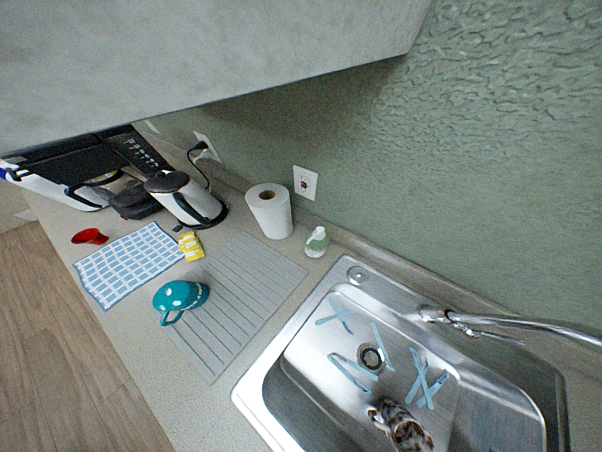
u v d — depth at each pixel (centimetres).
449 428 40.4
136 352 37.5
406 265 41.9
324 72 9.0
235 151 50.3
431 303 43.8
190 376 35.0
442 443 39.0
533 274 25.8
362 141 24.7
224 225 60.8
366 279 47.3
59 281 129.9
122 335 39.5
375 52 11.3
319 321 54.4
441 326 40.6
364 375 46.4
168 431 30.3
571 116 13.2
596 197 15.8
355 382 45.3
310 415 37.7
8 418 85.2
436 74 15.5
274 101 28.1
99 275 48.7
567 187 16.4
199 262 51.5
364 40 9.7
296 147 33.8
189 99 5.4
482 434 35.8
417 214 29.5
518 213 20.5
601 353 30.4
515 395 35.0
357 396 43.8
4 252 146.1
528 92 13.4
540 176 16.8
